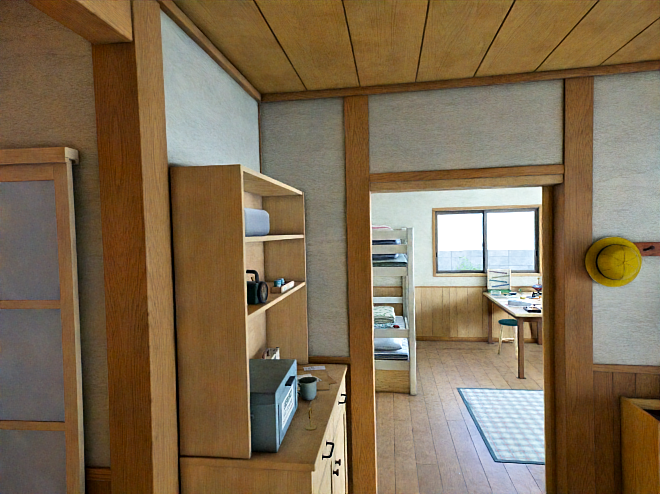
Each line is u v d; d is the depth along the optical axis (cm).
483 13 156.5
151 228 129.9
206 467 143.3
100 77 126.6
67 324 128.7
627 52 197.2
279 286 195.5
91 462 133.8
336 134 235.9
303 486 138.4
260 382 153.6
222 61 184.3
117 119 126.4
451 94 225.7
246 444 140.8
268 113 241.3
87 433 133.7
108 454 132.9
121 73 125.5
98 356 132.0
